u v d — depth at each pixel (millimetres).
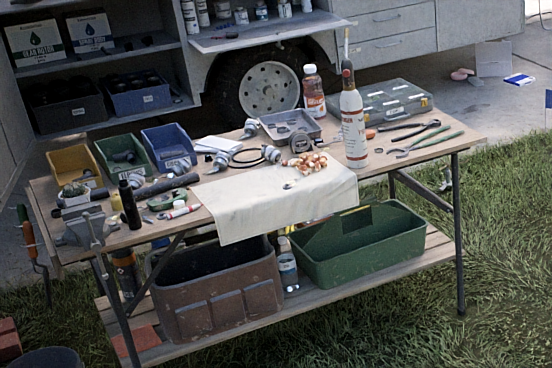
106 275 2186
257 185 2556
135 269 2810
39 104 4074
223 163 2642
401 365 2916
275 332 3081
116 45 4278
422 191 2854
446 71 5690
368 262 2919
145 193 2501
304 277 2956
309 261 2845
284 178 2591
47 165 4600
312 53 4921
